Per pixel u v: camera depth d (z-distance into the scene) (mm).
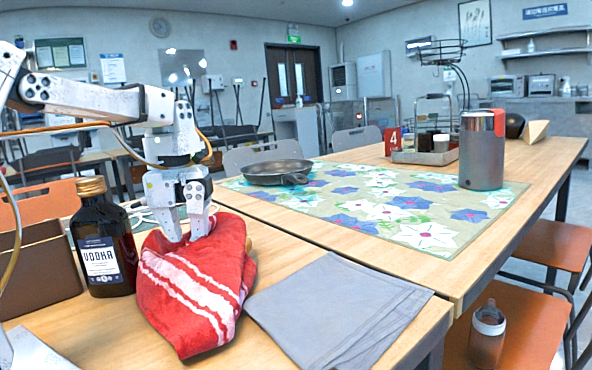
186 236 355
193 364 232
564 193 1116
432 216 488
